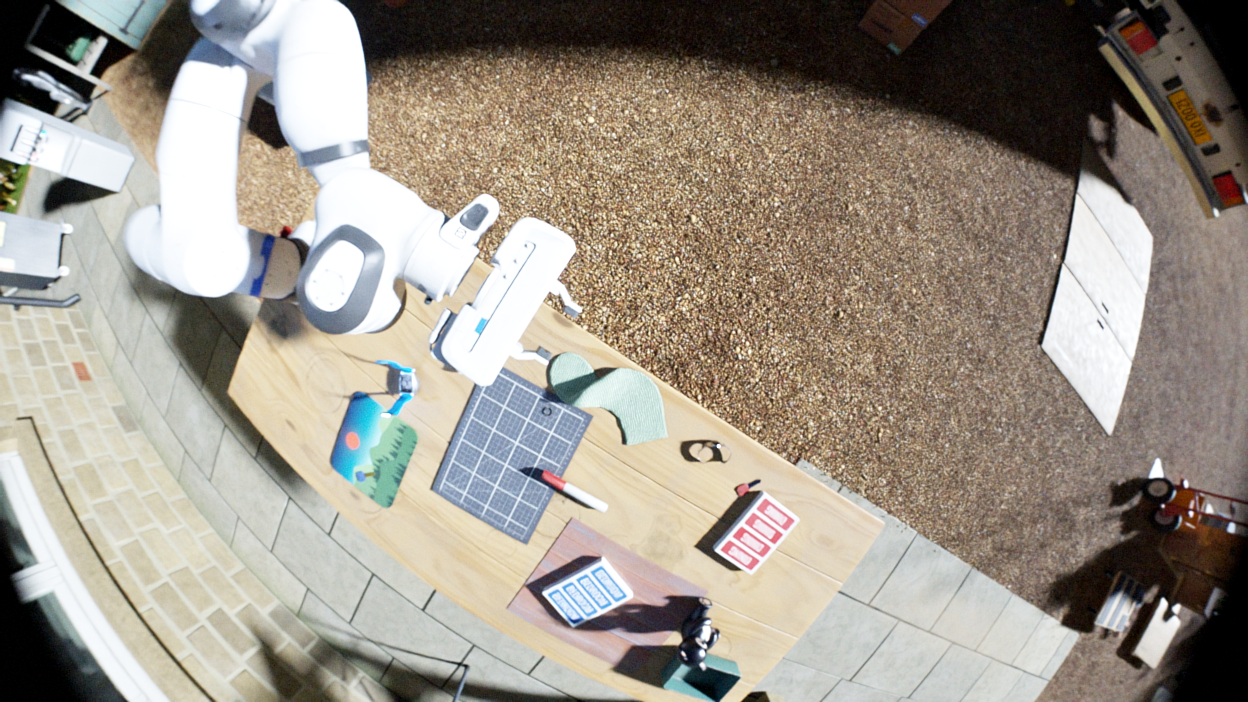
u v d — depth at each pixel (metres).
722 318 1.415
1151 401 1.387
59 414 0.928
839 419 1.404
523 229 0.381
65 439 0.895
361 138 0.348
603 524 0.639
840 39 1.465
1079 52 1.489
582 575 0.618
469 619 1.365
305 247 0.534
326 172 0.350
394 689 1.343
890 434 1.400
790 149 1.440
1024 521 1.368
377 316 0.351
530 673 1.354
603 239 1.426
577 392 0.643
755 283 1.420
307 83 0.266
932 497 1.387
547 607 0.631
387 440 0.640
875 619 1.358
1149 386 1.396
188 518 1.285
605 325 1.415
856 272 1.423
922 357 1.406
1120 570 1.338
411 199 0.343
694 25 1.467
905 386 1.403
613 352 0.651
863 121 1.448
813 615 0.629
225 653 0.919
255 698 0.858
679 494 0.641
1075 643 1.318
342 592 1.367
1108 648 1.304
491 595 0.633
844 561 0.634
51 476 0.714
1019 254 1.423
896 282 1.425
